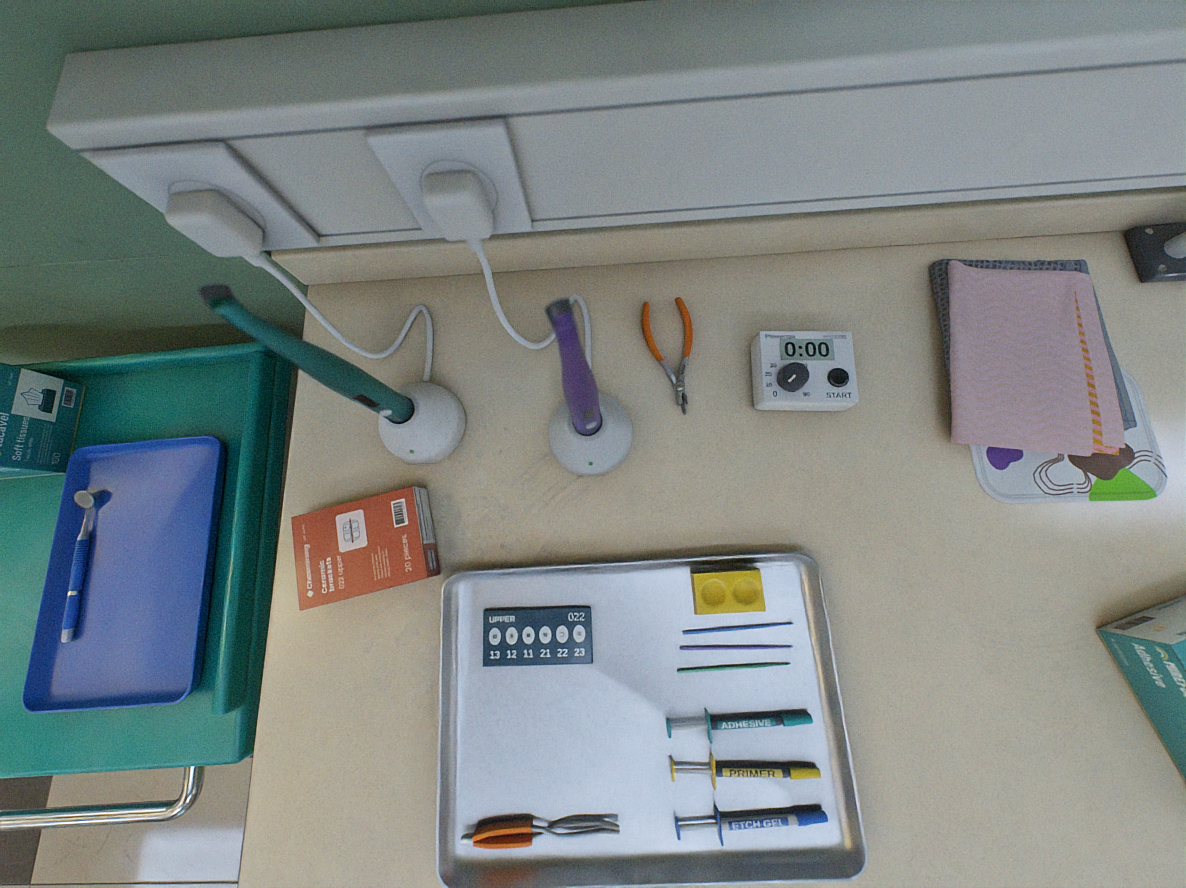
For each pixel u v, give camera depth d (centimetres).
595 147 26.0
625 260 44.3
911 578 37.1
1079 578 36.5
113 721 43.0
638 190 29.4
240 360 50.7
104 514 47.5
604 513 39.6
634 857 33.4
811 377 38.4
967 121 25.3
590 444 35.9
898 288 43.0
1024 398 38.4
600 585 38.0
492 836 34.0
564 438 37.2
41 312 51.2
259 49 23.9
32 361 64.0
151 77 23.9
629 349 43.1
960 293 39.9
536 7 23.6
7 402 44.5
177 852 114.7
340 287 46.3
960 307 39.6
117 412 50.5
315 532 37.5
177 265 43.8
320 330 45.3
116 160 24.6
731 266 44.5
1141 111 25.2
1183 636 31.0
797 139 26.0
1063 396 38.2
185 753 42.1
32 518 48.1
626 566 37.7
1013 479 38.4
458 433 40.6
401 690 37.2
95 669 43.9
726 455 40.2
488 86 22.6
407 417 36.5
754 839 33.3
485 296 45.2
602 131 25.0
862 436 40.0
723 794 34.1
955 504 38.3
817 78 22.5
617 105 23.5
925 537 37.8
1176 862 32.0
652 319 43.6
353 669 37.8
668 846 33.5
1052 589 36.4
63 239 39.5
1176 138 27.1
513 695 36.4
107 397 51.0
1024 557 37.0
